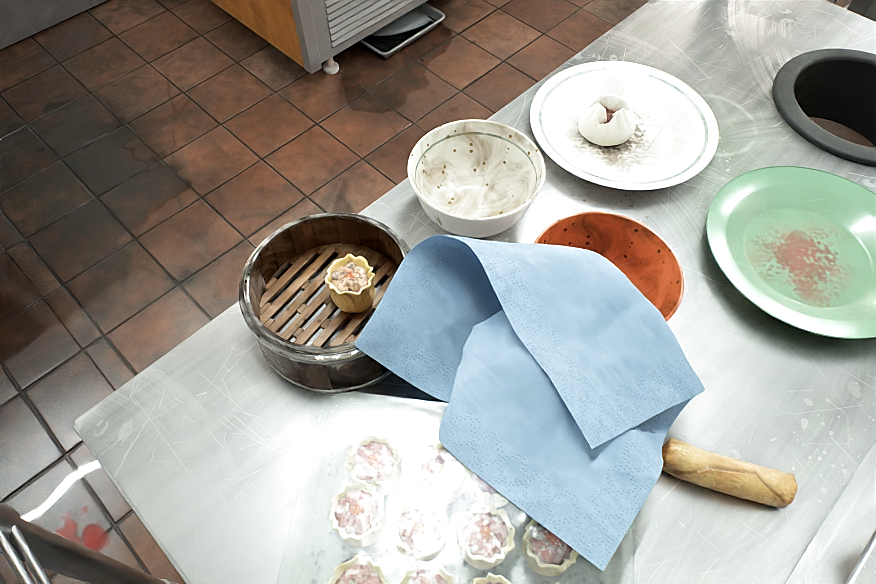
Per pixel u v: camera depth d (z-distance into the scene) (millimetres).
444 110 1941
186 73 2040
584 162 597
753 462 449
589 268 447
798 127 628
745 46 707
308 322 513
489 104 1956
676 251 551
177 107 1951
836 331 486
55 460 1346
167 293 1580
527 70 2043
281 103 1960
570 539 364
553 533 366
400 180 1782
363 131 1891
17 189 1768
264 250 481
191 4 2246
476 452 391
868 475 413
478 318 464
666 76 649
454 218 501
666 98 641
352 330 479
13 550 402
